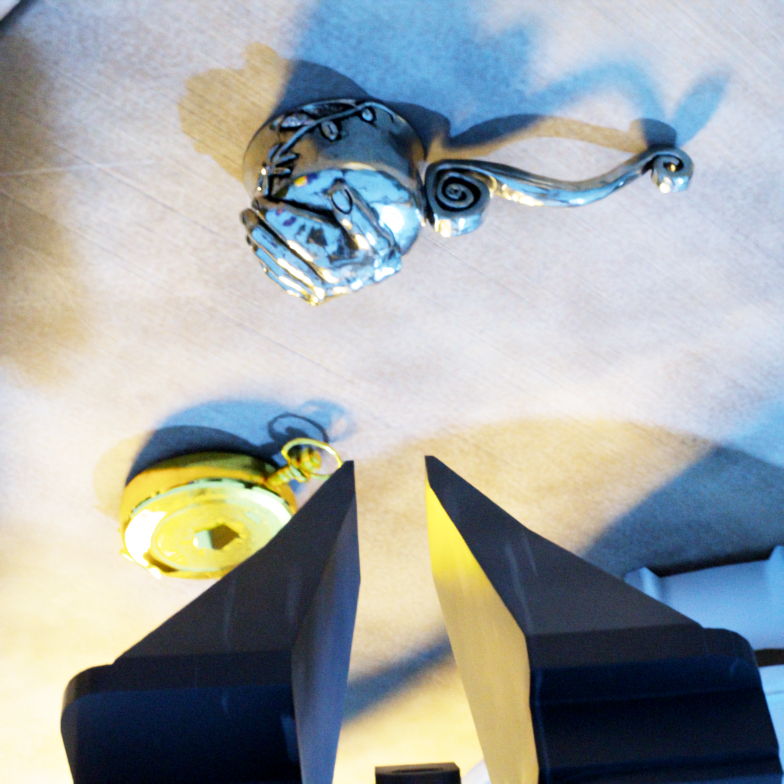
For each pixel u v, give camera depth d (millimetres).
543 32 353
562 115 372
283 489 453
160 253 390
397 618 530
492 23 349
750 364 452
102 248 386
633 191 394
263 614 219
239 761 210
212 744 208
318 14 342
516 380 444
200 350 419
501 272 411
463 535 243
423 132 371
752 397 463
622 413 461
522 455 470
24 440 437
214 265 396
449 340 428
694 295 426
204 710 205
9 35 335
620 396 455
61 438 439
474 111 368
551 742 201
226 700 204
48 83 346
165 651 209
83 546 478
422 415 450
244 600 224
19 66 341
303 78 355
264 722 207
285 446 444
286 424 446
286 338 419
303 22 343
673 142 383
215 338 416
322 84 357
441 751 607
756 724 202
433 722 588
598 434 467
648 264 415
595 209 397
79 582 492
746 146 387
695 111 376
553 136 377
